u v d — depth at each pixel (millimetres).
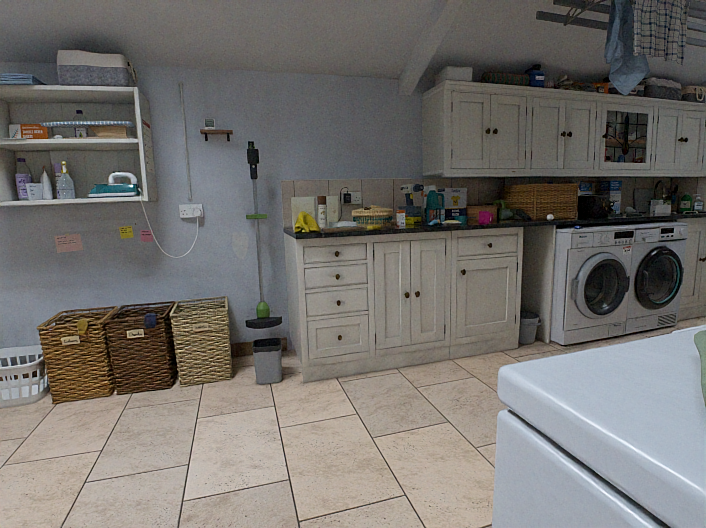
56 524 1298
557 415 425
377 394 2182
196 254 2619
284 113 2654
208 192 2586
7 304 2341
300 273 2246
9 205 2029
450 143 2674
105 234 2446
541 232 2830
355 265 2337
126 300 2537
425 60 2558
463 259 2540
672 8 1989
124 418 1988
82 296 2458
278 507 1375
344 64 2626
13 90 1980
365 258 2349
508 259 2641
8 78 1927
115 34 2127
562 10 2419
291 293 2584
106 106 2338
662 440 346
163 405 2117
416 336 2521
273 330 2847
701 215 3090
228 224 2651
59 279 2407
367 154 2859
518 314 2731
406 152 2942
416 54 2541
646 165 3218
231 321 2751
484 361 2574
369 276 2369
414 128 2934
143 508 1376
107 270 2479
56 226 2361
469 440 1731
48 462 1634
